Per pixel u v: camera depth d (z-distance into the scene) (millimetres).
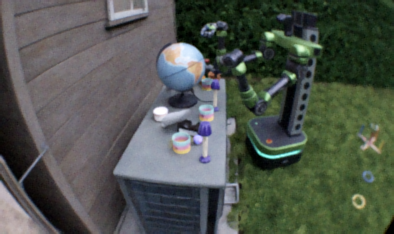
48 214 960
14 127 582
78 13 774
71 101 808
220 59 1072
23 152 647
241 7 3030
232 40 3245
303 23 1218
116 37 1179
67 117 783
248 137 1803
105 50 1070
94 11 899
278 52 3241
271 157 1543
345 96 2751
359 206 1064
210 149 823
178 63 965
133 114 1537
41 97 617
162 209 814
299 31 1284
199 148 832
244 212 1261
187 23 3200
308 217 1156
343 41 2862
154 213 839
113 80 1196
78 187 835
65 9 677
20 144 627
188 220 833
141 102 1687
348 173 1398
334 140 1843
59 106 727
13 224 986
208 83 1292
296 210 1209
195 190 713
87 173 925
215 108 1078
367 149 1607
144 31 1639
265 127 1754
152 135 920
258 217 1246
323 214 1120
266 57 1561
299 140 1556
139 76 1616
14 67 458
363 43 2719
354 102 2539
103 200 1058
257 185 1508
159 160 777
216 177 690
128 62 1389
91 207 922
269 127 1752
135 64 1516
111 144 1195
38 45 569
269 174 1584
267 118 1881
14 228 955
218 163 751
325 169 1539
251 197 1395
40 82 606
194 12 3113
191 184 680
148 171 725
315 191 1352
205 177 693
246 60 1619
